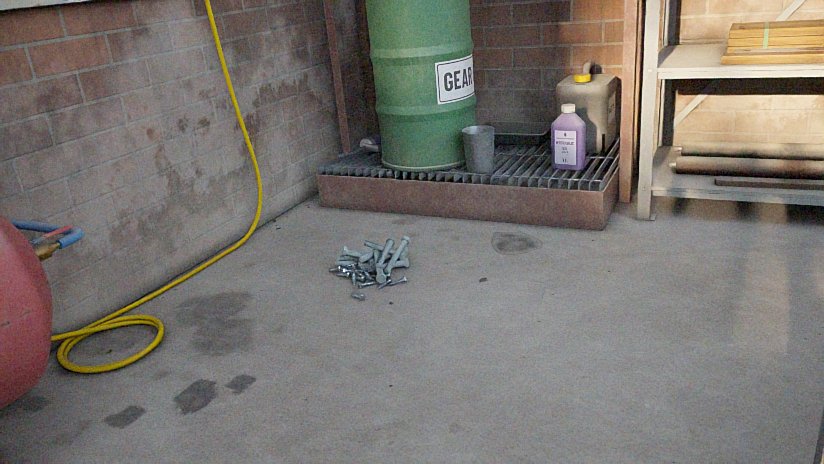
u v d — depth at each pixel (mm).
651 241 2055
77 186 1780
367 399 1437
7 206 1613
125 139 1905
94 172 1823
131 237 1956
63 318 1778
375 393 1455
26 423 1470
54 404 1528
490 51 2756
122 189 1912
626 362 1476
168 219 2078
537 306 1745
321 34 2731
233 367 1605
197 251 2204
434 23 2222
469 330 1664
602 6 2502
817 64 1850
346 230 2379
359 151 2782
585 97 2358
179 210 2116
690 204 2309
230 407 1456
